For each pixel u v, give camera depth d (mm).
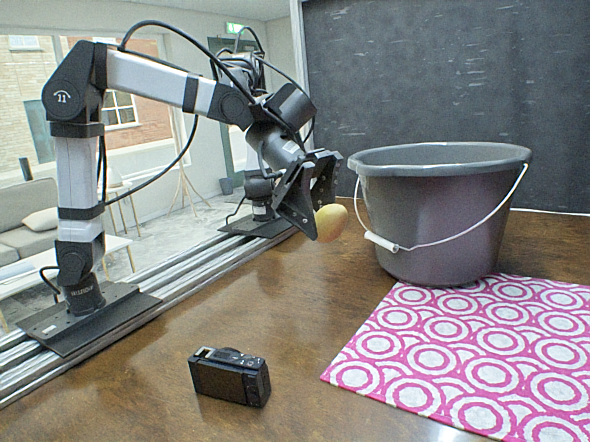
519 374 482
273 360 573
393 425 436
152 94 576
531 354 515
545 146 1024
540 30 946
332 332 628
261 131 614
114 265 3277
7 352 588
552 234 912
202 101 580
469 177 603
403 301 689
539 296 652
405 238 688
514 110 1040
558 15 909
